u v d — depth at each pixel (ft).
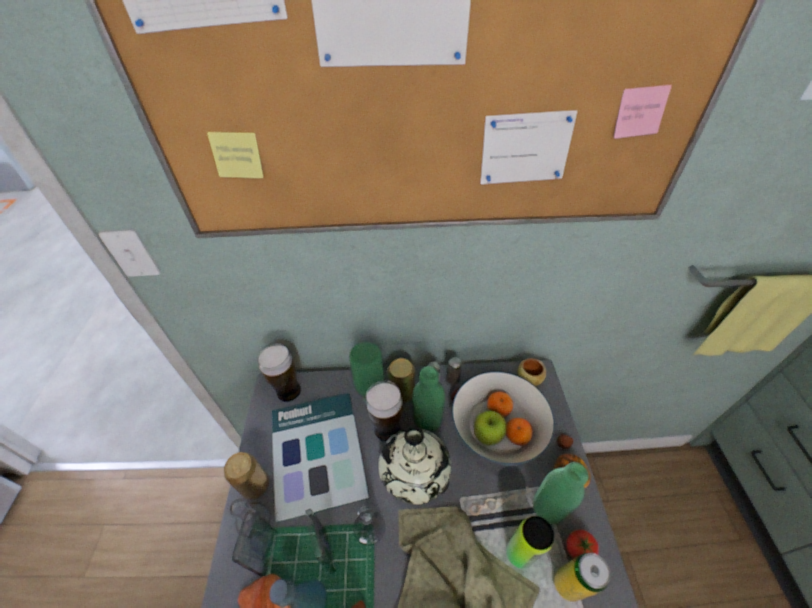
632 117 2.042
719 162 2.297
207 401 3.950
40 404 6.019
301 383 3.420
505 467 2.878
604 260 2.838
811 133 2.174
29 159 2.058
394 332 3.324
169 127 1.978
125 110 1.939
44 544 4.623
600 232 2.651
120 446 5.531
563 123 2.058
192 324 3.138
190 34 1.689
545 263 2.834
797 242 2.786
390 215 2.436
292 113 1.965
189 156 2.097
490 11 1.685
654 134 2.120
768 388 4.147
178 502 4.992
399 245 2.658
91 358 6.651
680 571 4.341
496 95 1.946
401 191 2.318
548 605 2.277
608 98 1.974
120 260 2.597
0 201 10.557
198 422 5.791
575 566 2.046
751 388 4.372
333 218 2.432
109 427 5.741
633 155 2.208
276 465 2.899
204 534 4.727
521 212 2.462
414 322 3.242
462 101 1.962
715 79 1.915
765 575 4.261
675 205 2.513
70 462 5.363
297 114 1.970
